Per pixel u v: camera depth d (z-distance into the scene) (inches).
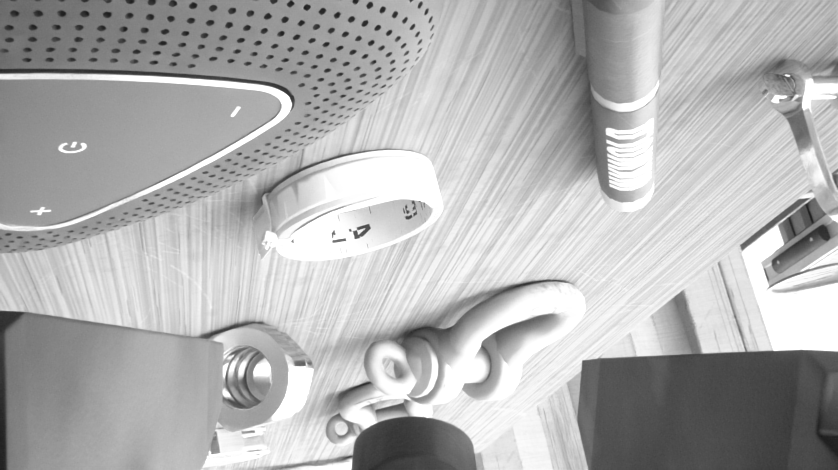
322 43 7.21
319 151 12.15
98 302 15.21
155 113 7.48
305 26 7.02
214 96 7.43
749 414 4.97
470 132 12.55
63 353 4.86
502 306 18.69
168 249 13.92
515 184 14.42
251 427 17.36
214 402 7.15
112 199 8.62
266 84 7.44
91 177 8.19
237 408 17.33
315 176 12.35
